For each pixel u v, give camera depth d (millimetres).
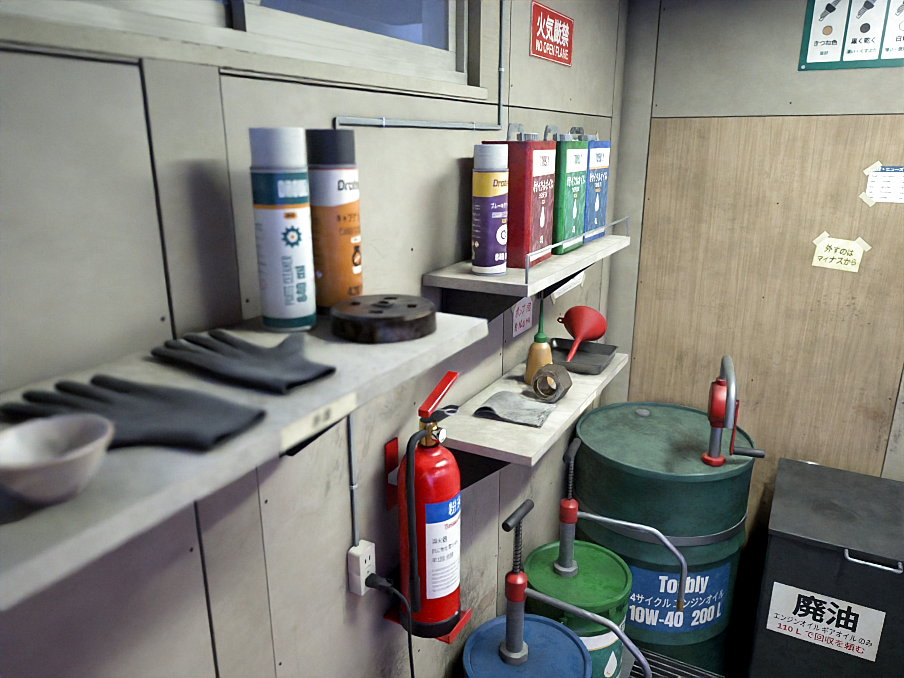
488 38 1379
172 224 760
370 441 1195
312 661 1130
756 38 2063
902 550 1747
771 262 2202
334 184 814
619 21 2149
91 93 658
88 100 657
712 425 1999
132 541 774
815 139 2055
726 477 1971
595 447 2145
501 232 1225
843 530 1837
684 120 2221
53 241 646
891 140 1964
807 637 1877
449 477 1186
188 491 462
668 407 2468
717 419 1956
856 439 2214
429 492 1171
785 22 2017
